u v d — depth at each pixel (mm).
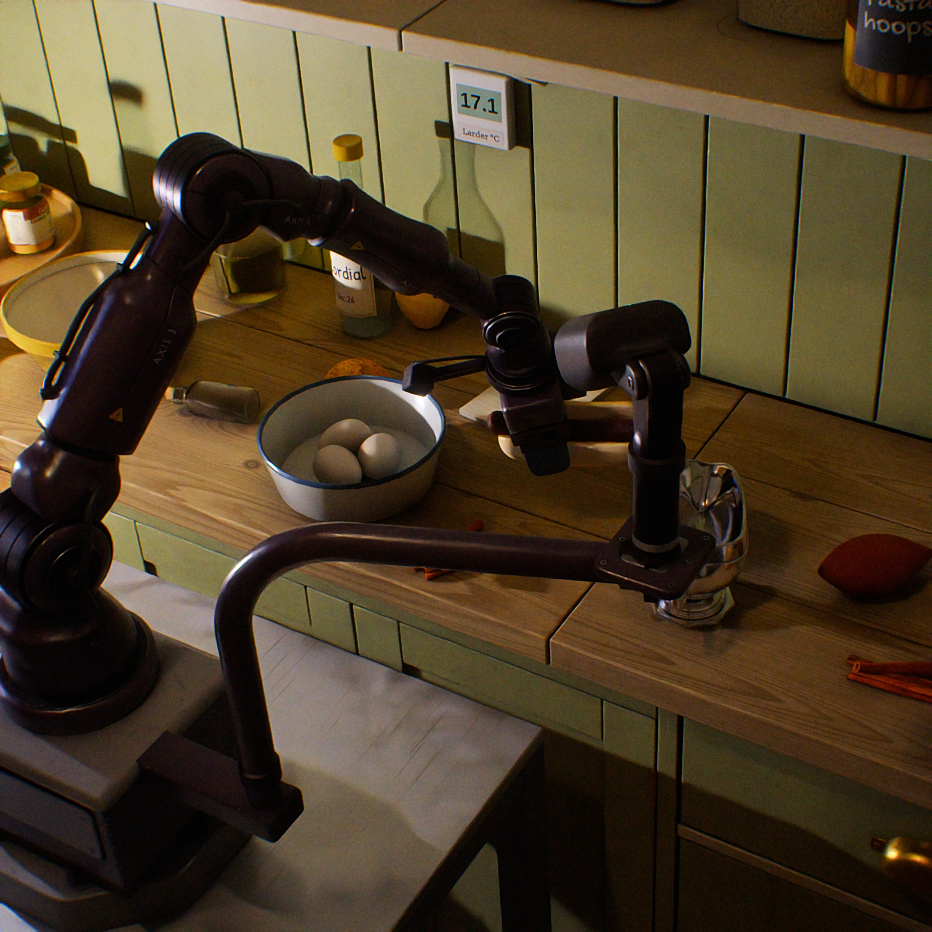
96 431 1234
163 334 1232
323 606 1708
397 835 1445
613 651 1496
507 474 1709
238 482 1722
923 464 1686
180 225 1221
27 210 2007
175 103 2023
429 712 1559
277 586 1731
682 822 1595
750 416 1766
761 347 1763
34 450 1247
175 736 1311
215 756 1292
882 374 1703
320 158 1947
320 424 1766
